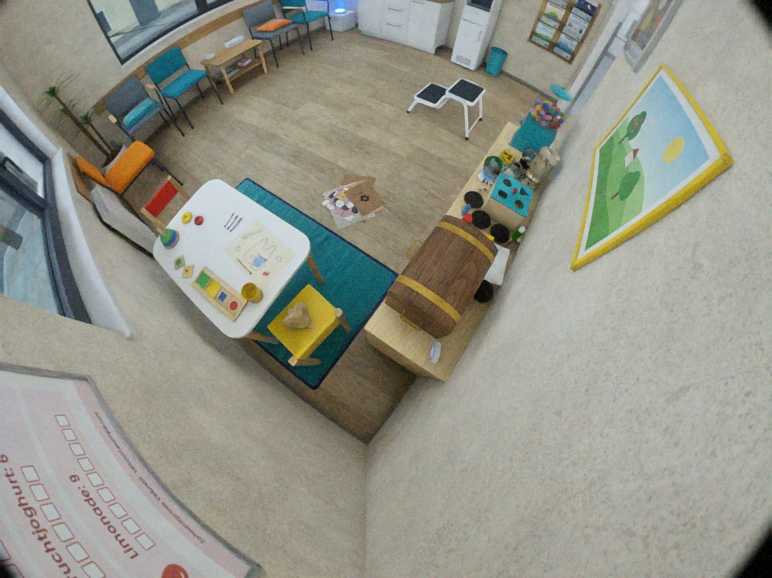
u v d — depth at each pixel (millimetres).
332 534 396
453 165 1930
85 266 565
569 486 173
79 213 722
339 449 961
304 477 585
